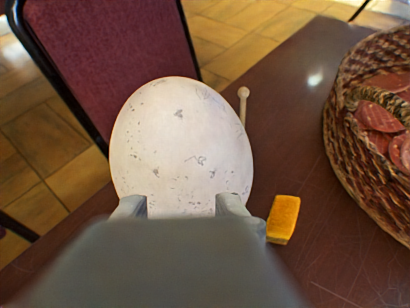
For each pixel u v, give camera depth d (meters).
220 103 0.190
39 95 1.703
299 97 0.413
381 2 2.185
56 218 1.135
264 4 2.304
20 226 0.578
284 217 0.262
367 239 0.269
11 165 1.344
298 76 0.447
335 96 0.315
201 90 0.183
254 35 1.979
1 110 1.635
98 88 0.573
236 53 1.841
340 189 0.308
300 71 0.455
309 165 0.332
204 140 0.172
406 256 0.256
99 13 0.514
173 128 0.165
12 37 2.265
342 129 0.291
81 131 1.463
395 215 0.251
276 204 0.269
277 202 0.272
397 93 0.362
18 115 1.592
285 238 0.256
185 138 0.167
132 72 0.614
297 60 0.476
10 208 1.183
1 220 0.543
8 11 0.431
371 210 0.278
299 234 0.278
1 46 2.176
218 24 2.129
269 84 0.439
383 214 0.267
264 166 0.336
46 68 0.501
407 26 0.383
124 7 0.543
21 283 0.267
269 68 0.467
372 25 1.957
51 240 0.294
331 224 0.282
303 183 0.316
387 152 0.319
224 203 0.121
